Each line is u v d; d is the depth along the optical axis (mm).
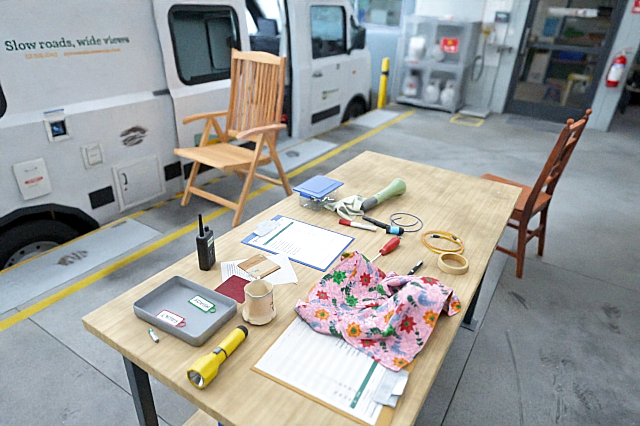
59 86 2564
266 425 794
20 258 2682
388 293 1114
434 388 1847
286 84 5037
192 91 3294
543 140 5347
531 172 4299
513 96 6408
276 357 938
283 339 988
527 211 2454
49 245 2820
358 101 6785
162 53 3127
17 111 2400
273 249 1331
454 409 1756
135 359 936
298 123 4868
